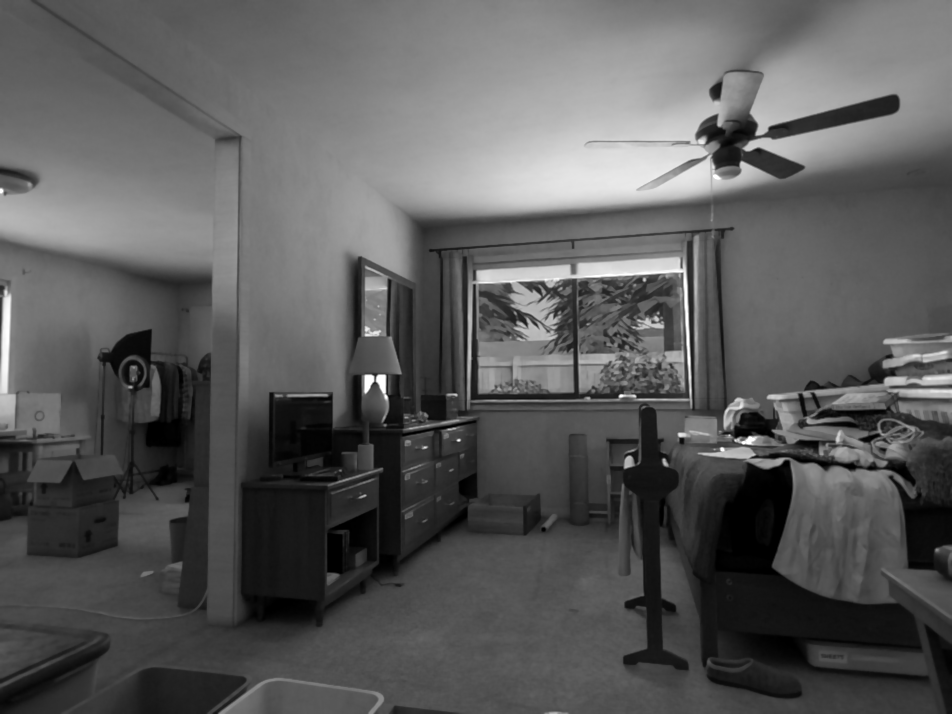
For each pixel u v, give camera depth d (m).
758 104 2.989
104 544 3.904
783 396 3.216
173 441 7.001
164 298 7.412
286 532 2.582
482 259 5.000
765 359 4.428
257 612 2.647
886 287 4.257
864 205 4.321
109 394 6.594
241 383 2.659
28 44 2.416
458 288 4.873
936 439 2.221
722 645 2.346
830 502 2.080
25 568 3.501
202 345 7.374
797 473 2.124
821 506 2.064
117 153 3.509
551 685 2.040
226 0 2.160
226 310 2.674
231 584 2.592
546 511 4.755
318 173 3.405
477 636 2.457
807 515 2.055
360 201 3.936
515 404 4.863
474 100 2.918
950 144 3.504
